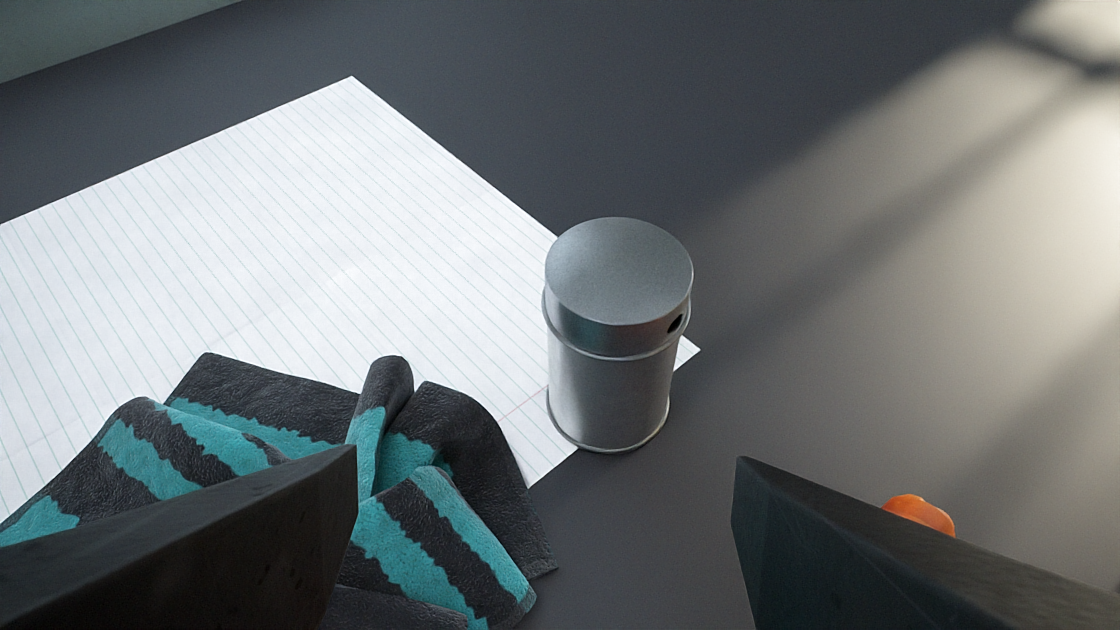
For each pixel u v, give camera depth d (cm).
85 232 36.6
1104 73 46.5
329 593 8.6
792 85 45.4
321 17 50.7
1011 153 41.1
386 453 26.2
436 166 40.1
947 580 5.4
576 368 24.9
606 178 39.5
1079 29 50.0
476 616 23.8
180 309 33.3
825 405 30.1
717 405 30.1
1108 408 30.1
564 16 50.9
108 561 5.2
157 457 26.9
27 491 27.4
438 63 46.9
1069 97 44.7
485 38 49.0
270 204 38.0
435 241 36.3
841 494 7.8
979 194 38.8
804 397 30.4
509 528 26.3
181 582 5.8
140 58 47.2
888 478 28.0
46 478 27.8
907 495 25.1
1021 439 29.1
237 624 6.6
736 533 9.5
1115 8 52.0
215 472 26.5
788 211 37.8
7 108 43.5
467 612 23.7
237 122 42.7
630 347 23.2
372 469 24.7
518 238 36.4
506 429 29.3
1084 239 36.6
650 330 22.8
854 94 44.8
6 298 33.7
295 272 34.8
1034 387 30.7
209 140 41.5
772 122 42.9
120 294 33.9
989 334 32.6
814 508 7.2
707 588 25.2
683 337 32.4
